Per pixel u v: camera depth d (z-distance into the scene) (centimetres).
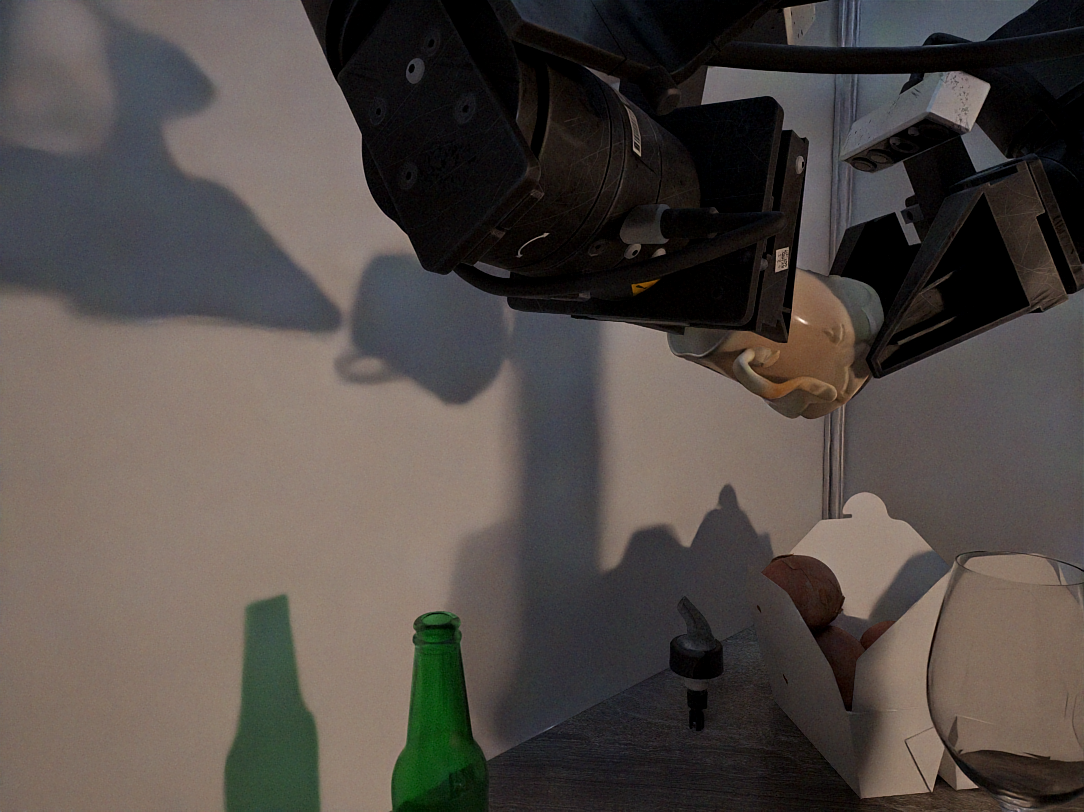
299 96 46.2
